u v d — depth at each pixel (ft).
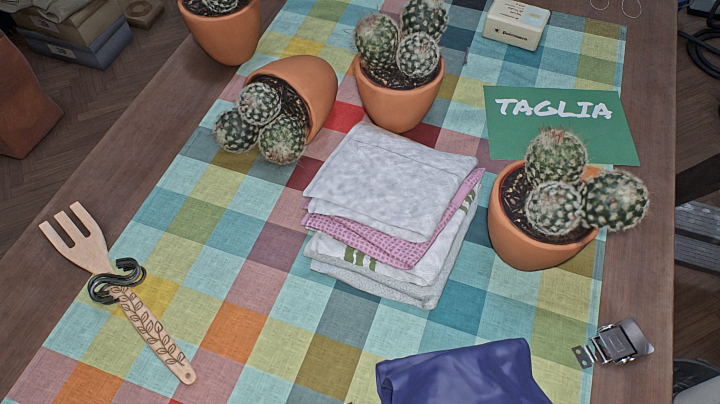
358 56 2.164
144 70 6.210
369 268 1.907
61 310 1.916
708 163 2.692
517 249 1.738
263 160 2.310
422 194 1.966
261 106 2.061
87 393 1.745
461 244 2.024
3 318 1.899
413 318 1.891
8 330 1.874
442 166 2.061
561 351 1.821
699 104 5.865
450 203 1.993
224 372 1.783
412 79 2.101
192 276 1.989
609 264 2.017
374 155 2.090
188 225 2.119
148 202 2.184
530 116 2.453
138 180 2.254
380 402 1.726
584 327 1.870
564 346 1.831
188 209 2.164
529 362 1.766
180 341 1.845
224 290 1.956
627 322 1.836
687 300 4.528
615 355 1.769
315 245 1.955
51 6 5.421
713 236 3.209
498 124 2.425
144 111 2.486
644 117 2.455
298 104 2.121
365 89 2.110
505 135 2.386
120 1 6.712
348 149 2.130
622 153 2.323
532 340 1.844
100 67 6.160
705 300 4.527
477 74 2.621
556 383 1.759
